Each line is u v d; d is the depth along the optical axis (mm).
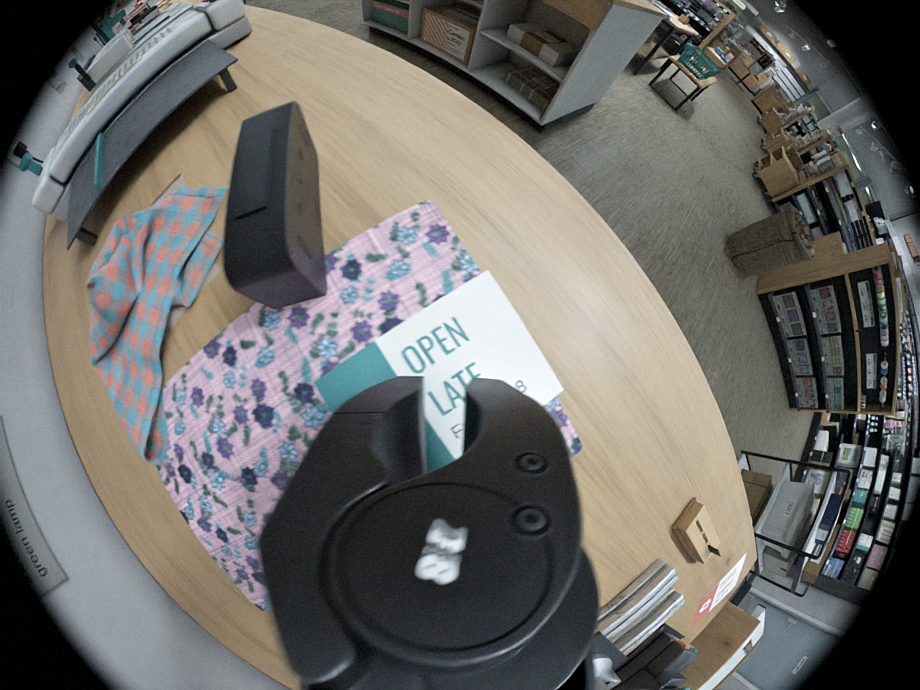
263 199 112
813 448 1445
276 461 172
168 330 165
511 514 51
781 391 1480
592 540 200
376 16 1015
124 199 155
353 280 188
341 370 182
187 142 172
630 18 463
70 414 124
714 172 1502
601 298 214
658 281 1269
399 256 193
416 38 1094
